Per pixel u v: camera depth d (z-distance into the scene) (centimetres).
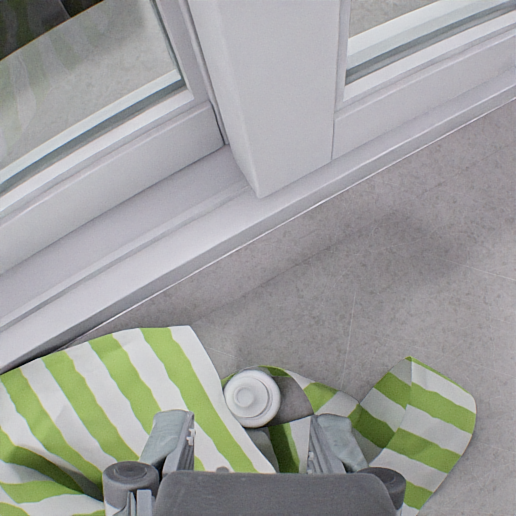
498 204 30.3
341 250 30.5
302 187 29.4
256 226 29.6
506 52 26.6
